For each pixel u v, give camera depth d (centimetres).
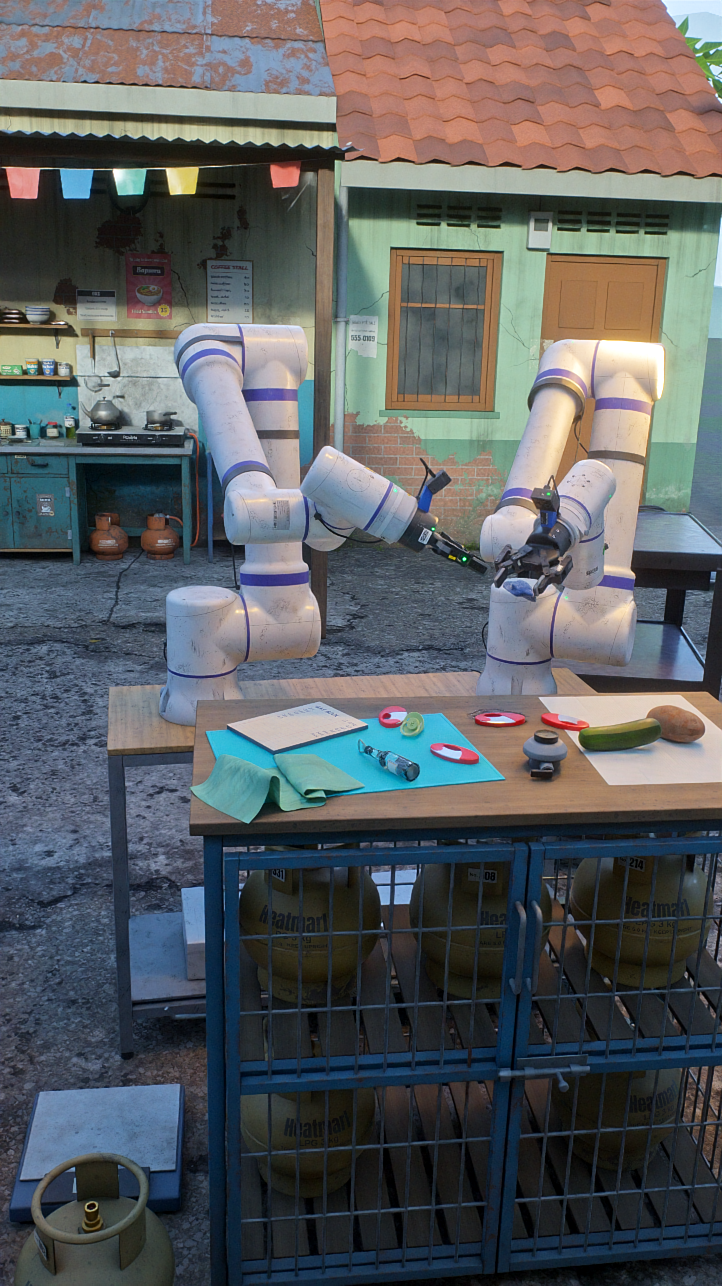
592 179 699.5
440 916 191.9
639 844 171.0
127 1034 251.4
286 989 194.2
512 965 174.3
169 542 741.7
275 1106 199.8
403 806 168.7
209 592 246.3
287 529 199.3
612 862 202.4
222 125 710.4
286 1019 189.6
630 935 195.2
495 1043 184.9
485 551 226.8
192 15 804.8
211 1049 174.2
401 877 288.5
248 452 207.6
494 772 181.6
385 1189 207.1
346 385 768.1
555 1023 179.6
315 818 163.9
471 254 758.8
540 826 170.4
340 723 198.5
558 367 251.7
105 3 805.1
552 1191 207.8
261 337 237.6
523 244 755.4
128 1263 174.4
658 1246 196.4
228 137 712.9
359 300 752.6
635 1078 208.1
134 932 277.9
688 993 200.1
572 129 722.1
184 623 240.0
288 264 740.1
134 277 730.0
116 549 737.1
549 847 169.1
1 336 730.8
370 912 192.7
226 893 164.3
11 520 712.1
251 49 760.0
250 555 247.0
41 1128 223.8
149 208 719.3
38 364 729.0
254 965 204.9
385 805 168.9
